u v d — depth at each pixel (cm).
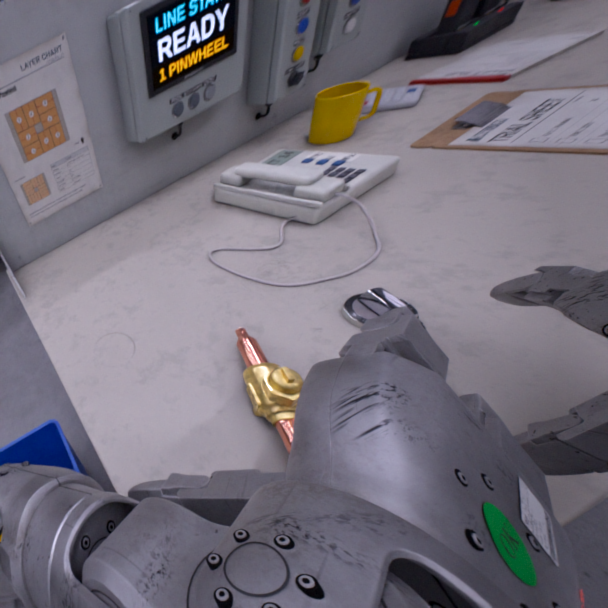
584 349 24.9
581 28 58.2
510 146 43.1
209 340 38.7
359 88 57.7
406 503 7.6
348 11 58.6
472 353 27.5
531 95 49.2
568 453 16.9
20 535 14.4
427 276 34.2
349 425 9.6
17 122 54.6
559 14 65.0
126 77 53.8
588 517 61.2
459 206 39.4
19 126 55.0
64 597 10.6
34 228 67.7
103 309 50.5
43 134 57.3
